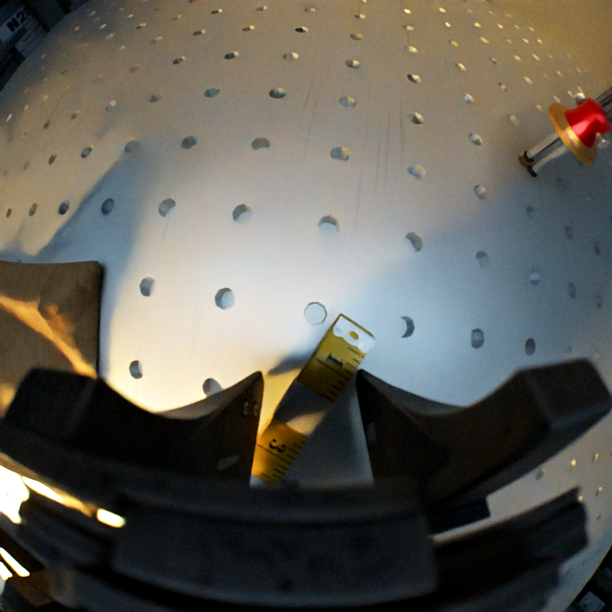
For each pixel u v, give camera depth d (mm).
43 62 158
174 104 157
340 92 161
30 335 123
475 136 166
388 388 98
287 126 158
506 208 161
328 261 154
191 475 54
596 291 162
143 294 151
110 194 151
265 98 159
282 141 157
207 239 152
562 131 103
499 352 155
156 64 159
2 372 105
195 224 152
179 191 153
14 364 113
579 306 160
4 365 107
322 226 167
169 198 153
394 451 81
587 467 153
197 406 77
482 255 162
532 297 158
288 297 152
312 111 159
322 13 168
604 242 166
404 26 173
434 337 154
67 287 127
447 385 152
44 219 148
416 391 151
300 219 154
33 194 149
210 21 164
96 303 143
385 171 158
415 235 159
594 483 153
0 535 109
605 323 161
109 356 146
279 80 160
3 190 147
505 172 163
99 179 152
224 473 76
